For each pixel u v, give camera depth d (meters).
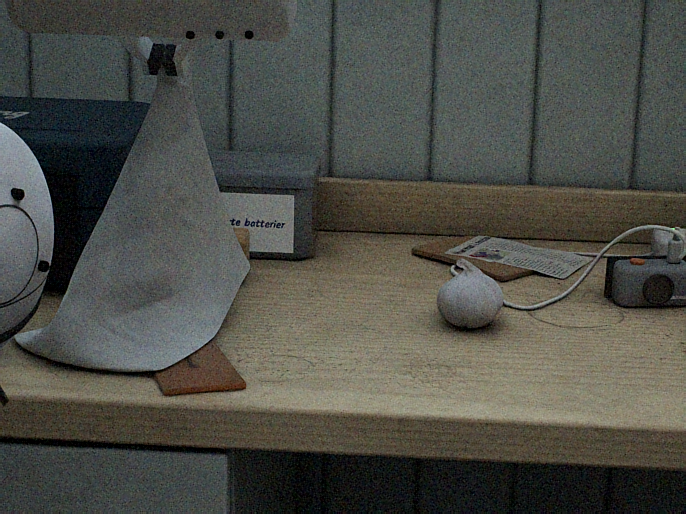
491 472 1.567
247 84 1.475
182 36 1.103
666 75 1.449
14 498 1.069
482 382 1.097
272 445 1.045
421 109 1.472
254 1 1.068
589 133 1.468
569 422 1.030
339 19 1.454
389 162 1.487
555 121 1.467
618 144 1.469
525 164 1.480
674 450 1.029
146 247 1.130
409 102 1.471
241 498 1.124
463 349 1.166
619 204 1.469
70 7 1.094
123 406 1.044
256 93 1.477
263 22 1.082
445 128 1.475
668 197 1.464
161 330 1.139
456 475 1.570
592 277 1.364
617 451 1.031
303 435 1.042
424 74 1.463
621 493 1.565
